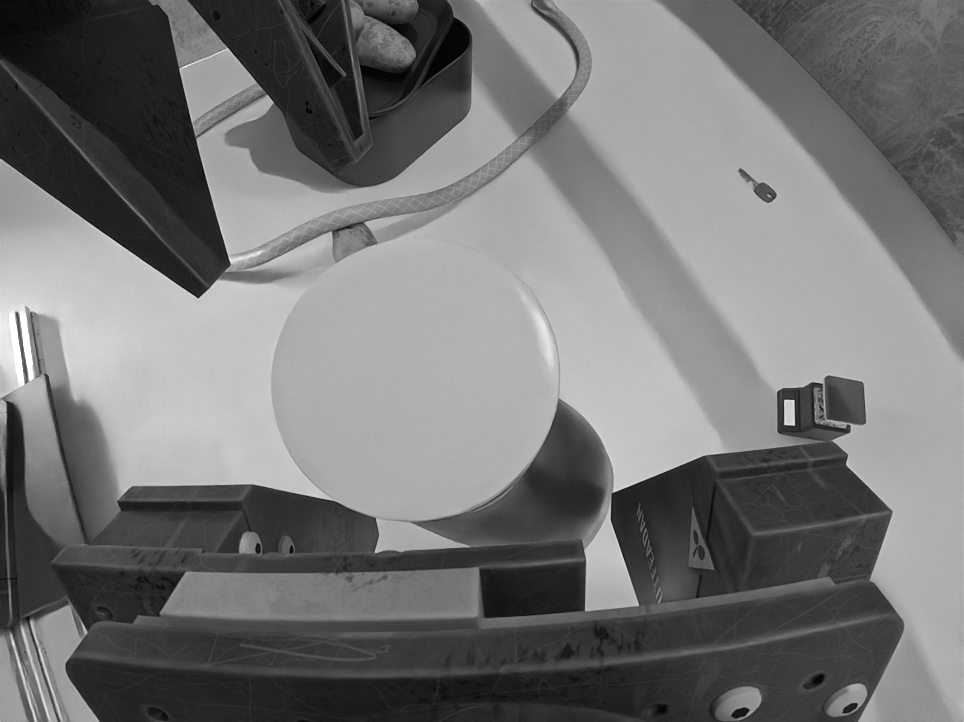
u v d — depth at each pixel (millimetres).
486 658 53
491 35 599
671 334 472
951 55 437
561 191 521
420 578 65
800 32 594
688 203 524
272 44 85
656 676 53
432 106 487
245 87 558
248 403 433
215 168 516
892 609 52
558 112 541
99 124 106
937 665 375
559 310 475
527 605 69
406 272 76
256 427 427
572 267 491
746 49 621
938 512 424
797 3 574
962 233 519
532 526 148
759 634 52
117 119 111
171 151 123
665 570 115
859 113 577
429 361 73
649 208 519
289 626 60
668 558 112
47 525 362
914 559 408
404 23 489
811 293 496
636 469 429
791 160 556
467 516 135
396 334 74
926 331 489
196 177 127
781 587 65
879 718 360
